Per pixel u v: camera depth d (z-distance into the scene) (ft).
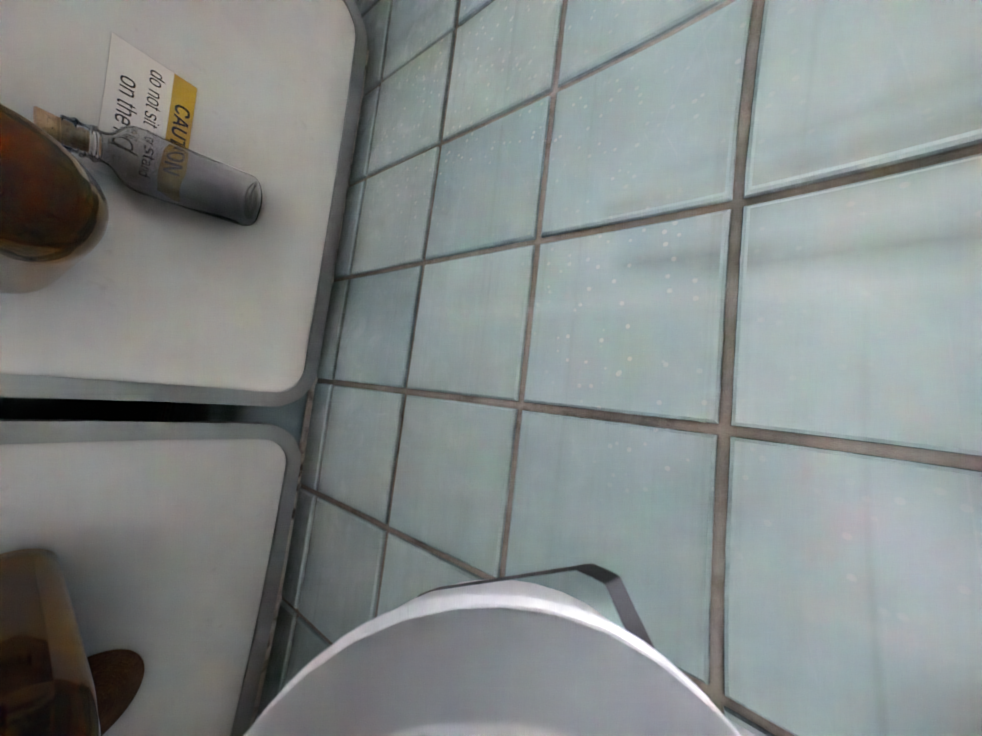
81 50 0.782
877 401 0.445
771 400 0.500
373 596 0.912
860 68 0.507
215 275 0.951
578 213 0.724
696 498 0.535
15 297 0.719
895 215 0.462
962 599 0.397
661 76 0.665
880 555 0.428
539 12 0.867
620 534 0.589
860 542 0.437
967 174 0.438
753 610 0.482
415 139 1.091
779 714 0.459
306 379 1.149
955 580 0.401
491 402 0.796
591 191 0.714
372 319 1.085
